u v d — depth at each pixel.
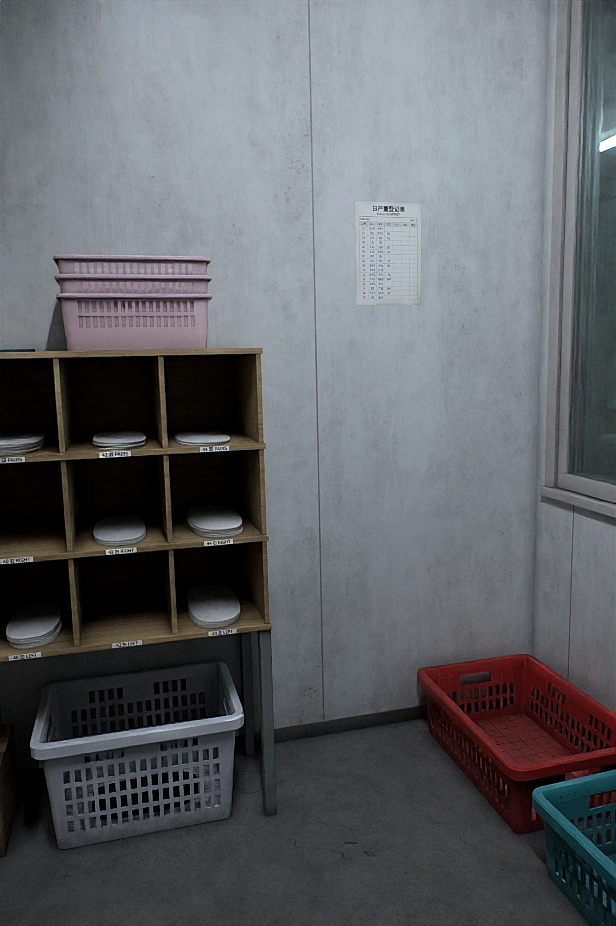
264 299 2.020
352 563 2.204
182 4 1.859
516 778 1.708
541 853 1.697
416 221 2.106
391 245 2.096
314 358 2.082
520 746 2.154
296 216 2.012
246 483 1.921
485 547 2.320
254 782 2.010
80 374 1.906
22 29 1.771
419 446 2.209
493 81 2.110
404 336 2.146
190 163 1.918
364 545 2.206
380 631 2.261
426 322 2.159
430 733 2.247
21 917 1.537
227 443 1.725
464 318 2.190
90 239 1.878
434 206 2.115
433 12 2.035
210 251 1.963
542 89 2.154
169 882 1.631
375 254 2.087
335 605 2.208
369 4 1.985
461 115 2.099
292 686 2.207
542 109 2.163
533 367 2.276
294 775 2.040
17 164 1.809
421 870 1.650
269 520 2.114
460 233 2.148
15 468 1.895
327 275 2.059
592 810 1.655
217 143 1.929
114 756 1.733
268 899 1.572
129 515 1.946
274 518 2.117
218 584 2.045
